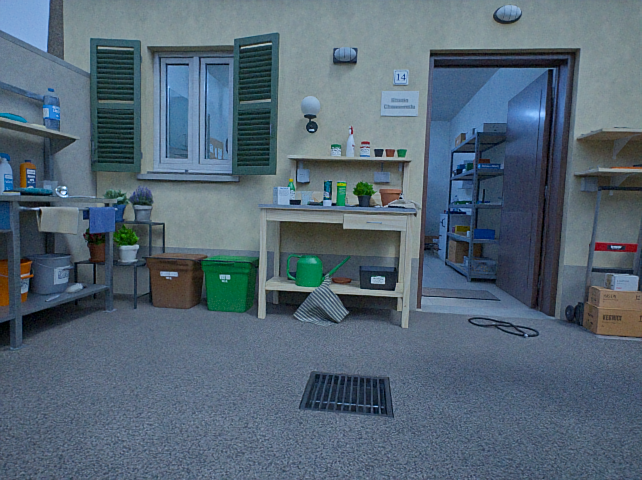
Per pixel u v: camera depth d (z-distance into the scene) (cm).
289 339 255.6
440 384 196.7
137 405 166.8
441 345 253.8
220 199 351.0
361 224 285.9
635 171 280.2
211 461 132.2
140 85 345.1
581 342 269.1
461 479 127.4
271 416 161.7
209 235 354.5
